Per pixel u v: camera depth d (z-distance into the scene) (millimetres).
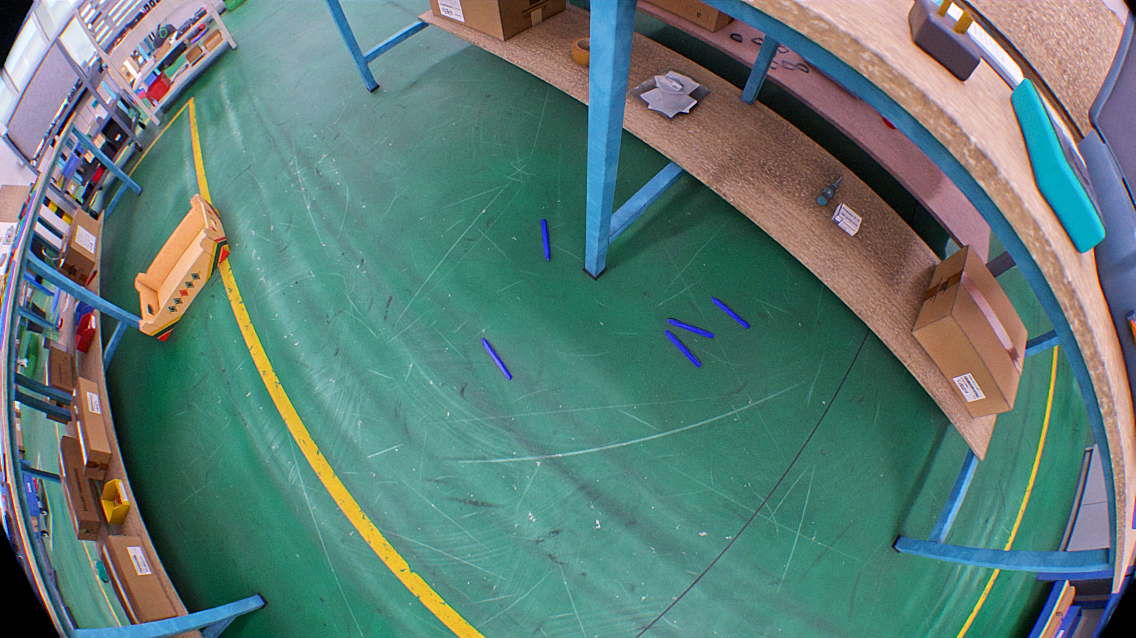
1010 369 534
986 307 592
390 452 813
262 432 809
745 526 750
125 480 530
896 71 151
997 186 134
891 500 738
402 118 1190
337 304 946
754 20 232
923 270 790
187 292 911
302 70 1381
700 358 896
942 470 748
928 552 544
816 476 783
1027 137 137
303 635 594
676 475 801
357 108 1228
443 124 1169
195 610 528
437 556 727
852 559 689
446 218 1035
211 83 1503
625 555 736
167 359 867
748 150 907
